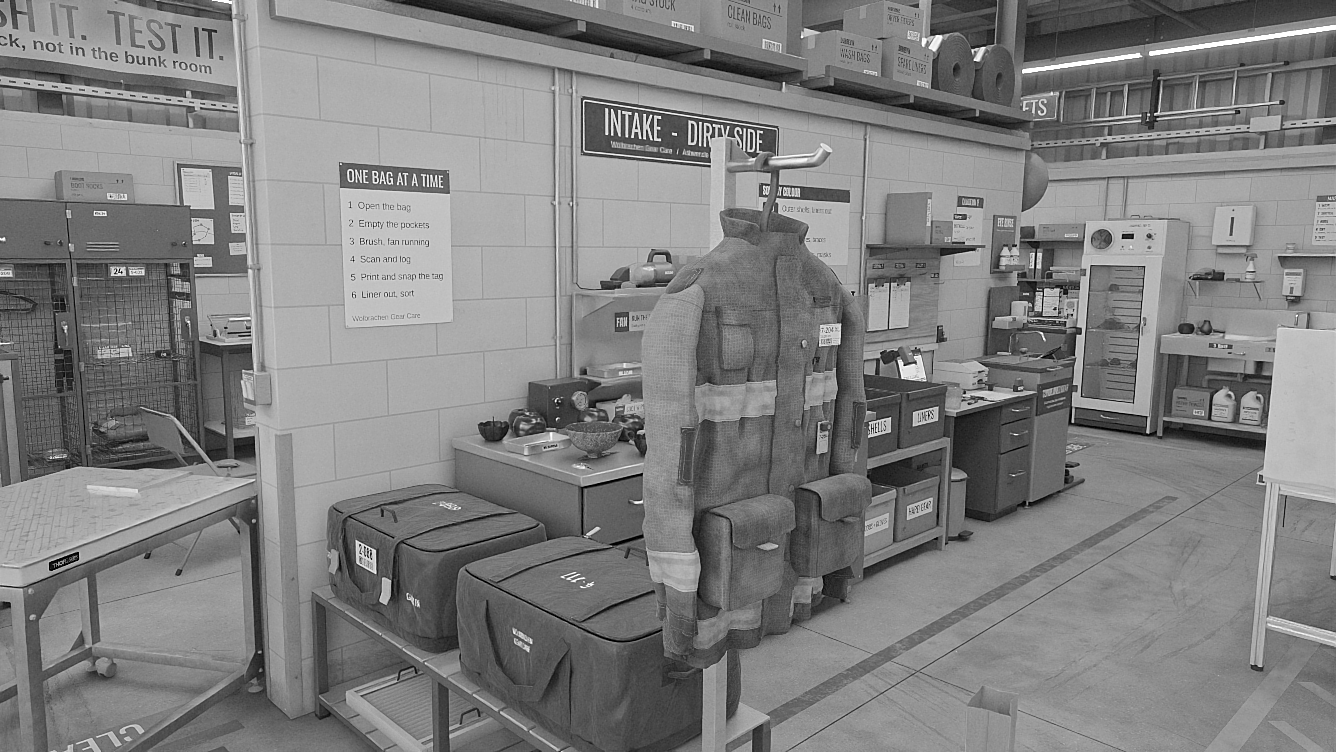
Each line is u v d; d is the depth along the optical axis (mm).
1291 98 7686
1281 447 3436
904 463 5299
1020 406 5471
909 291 5613
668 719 2094
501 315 3566
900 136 5412
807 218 4864
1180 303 8182
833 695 3337
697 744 2158
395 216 3210
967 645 3769
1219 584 4501
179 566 4495
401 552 2653
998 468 5369
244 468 4798
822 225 4963
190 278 6393
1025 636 3865
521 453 3175
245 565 3245
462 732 2815
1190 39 6883
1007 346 6580
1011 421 5408
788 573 1941
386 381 3254
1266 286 7772
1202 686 3456
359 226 3122
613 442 3105
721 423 1752
